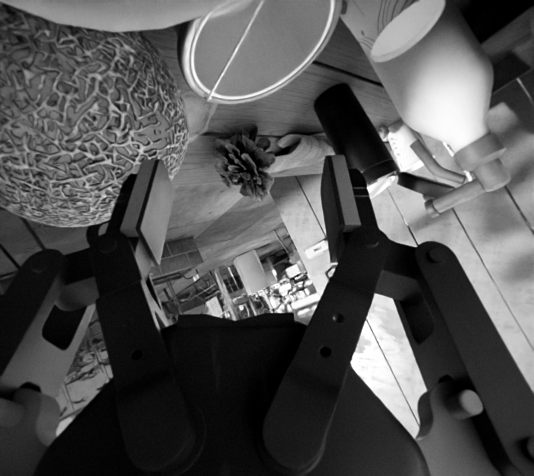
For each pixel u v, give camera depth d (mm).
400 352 1219
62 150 172
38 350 89
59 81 164
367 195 118
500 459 69
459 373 80
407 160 749
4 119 162
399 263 101
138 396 68
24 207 195
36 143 168
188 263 3842
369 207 114
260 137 540
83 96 169
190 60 210
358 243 99
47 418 83
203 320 88
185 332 85
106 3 136
